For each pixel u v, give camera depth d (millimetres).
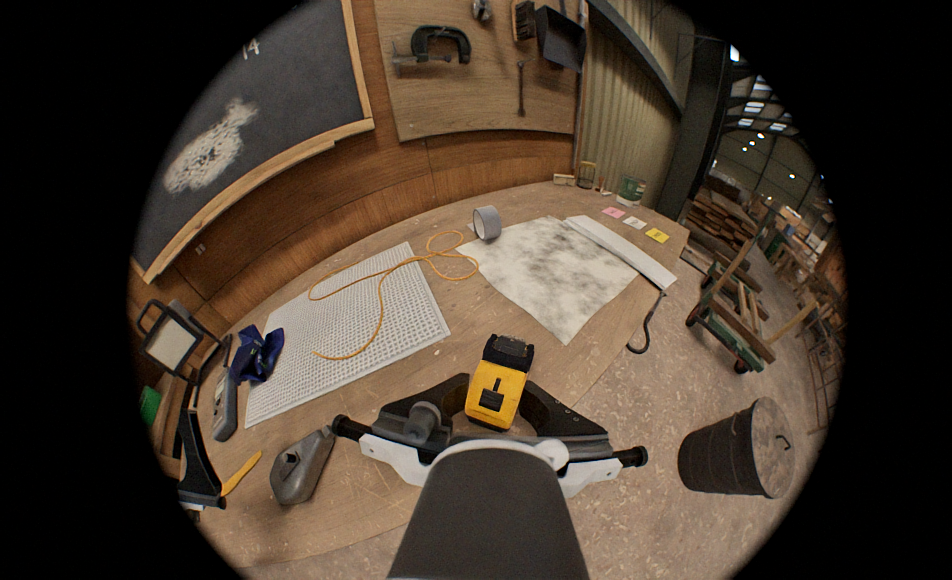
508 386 141
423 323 275
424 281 336
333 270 409
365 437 74
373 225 508
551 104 498
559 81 428
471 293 312
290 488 100
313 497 116
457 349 248
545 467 55
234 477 89
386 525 112
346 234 469
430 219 530
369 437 75
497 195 638
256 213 255
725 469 306
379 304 308
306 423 176
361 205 447
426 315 285
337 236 454
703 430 570
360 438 72
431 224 504
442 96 341
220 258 224
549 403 123
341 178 364
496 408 135
